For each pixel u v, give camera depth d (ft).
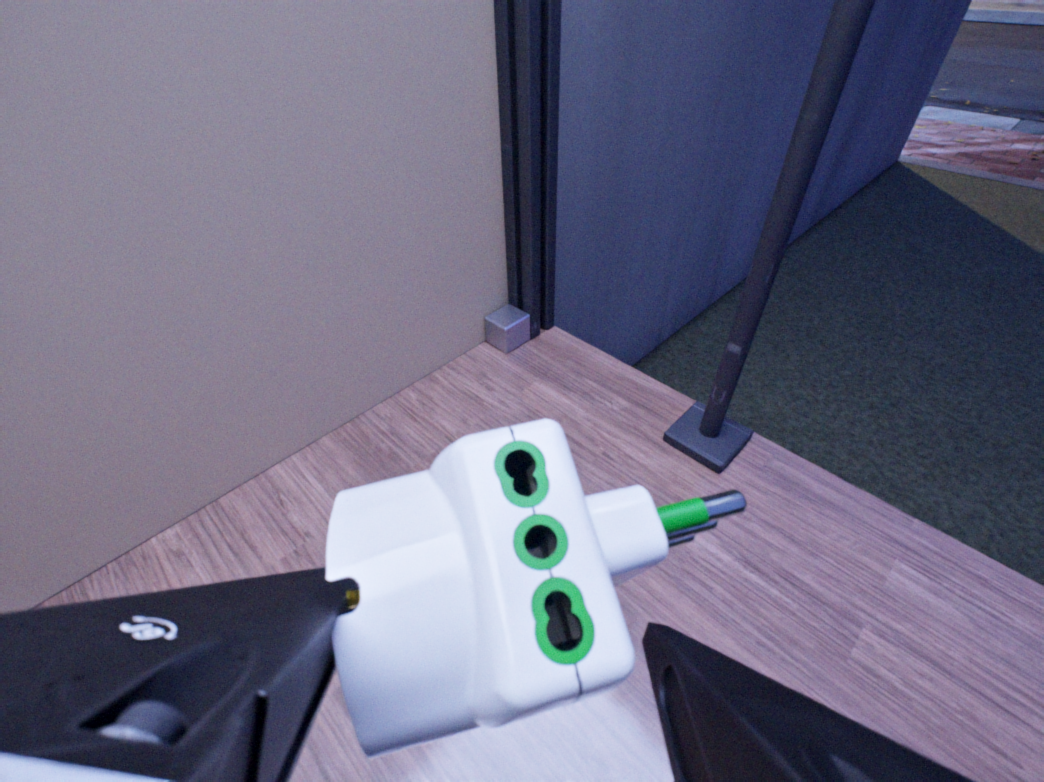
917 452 4.671
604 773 0.938
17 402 0.988
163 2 0.871
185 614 0.199
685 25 3.518
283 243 1.214
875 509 1.349
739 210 5.750
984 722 0.985
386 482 0.314
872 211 8.613
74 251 0.942
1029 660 1.066
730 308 6.504
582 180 3.519
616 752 0.961
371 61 1.162
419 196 1.426
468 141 1.457
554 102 1.450
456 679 0.249
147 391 1.150
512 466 0.362
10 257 0.884
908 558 1.243
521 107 1.412
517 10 1.267
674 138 4.094
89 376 1.054
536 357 1.862
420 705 0.249
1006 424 4.908
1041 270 7.049
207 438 1.310
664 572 1.229
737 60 4.214
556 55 1.375
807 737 0.212
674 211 4.673
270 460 1.485
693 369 5.618
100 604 0.192
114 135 0.906
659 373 5.579
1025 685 1.031
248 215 1.128
